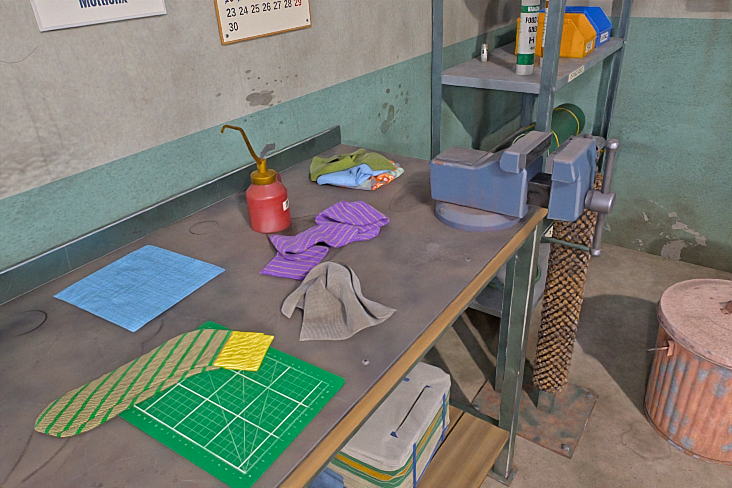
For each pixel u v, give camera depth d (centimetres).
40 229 85.3
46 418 59.8
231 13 103.8
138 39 90.7
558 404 173.7
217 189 110.4
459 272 83.2
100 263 91.3
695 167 226.6
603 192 84.7
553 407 172.7
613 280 235.8
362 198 109.5
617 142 79.7
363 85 145.6
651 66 220.2
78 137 86.6
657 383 158.6
